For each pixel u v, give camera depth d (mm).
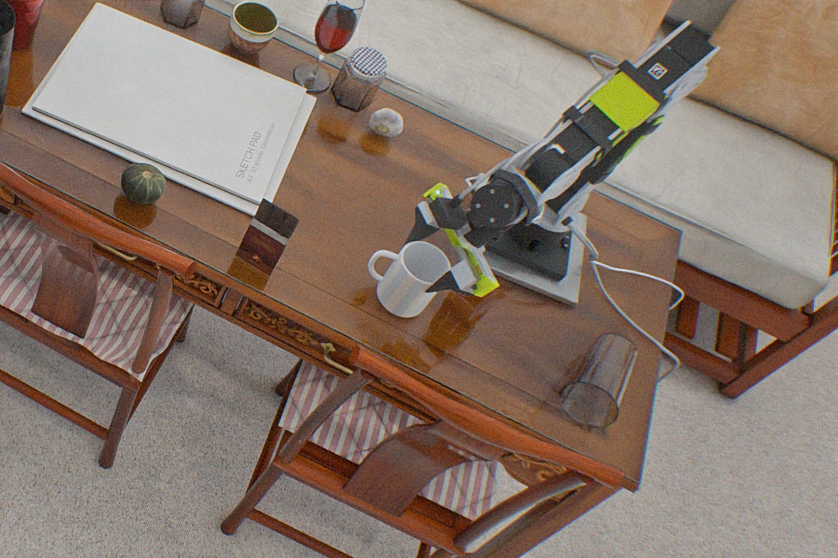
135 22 1908
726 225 2117
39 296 1752
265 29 1939
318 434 1773
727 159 2217
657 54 1444
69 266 1599
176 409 2113
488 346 1664
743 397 2410
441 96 2178
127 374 1784
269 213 1557
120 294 1866
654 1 2223
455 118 2176
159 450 2054
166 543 1948
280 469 1765
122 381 1784
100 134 1736
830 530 2244
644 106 1432
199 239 1677
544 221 1701
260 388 2179
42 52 1852
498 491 2145
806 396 2448
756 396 2419
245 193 1721
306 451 1766
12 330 2147
